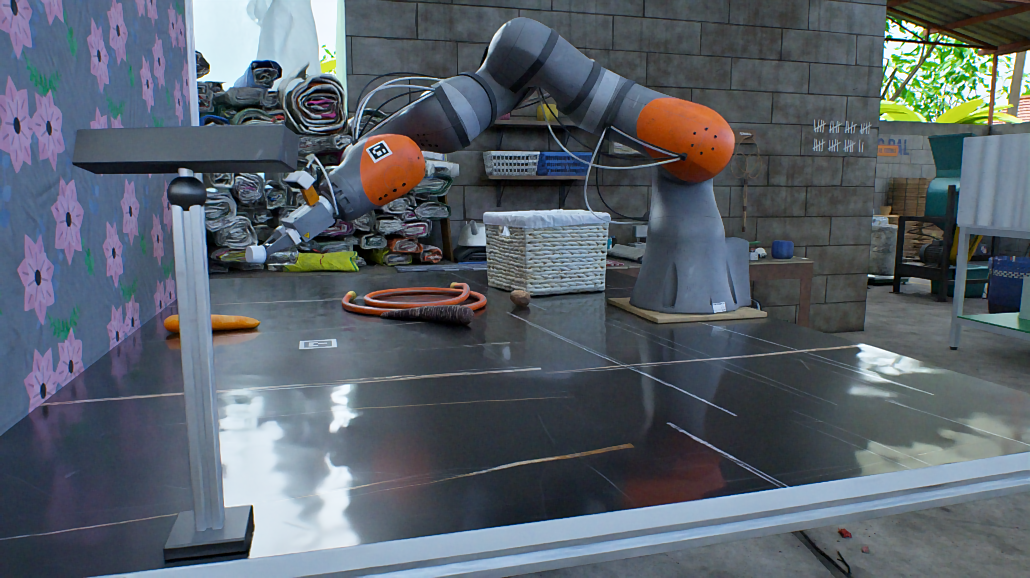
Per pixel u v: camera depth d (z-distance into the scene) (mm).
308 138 3298
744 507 627
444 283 1981
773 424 807
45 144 922
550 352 1160
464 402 892
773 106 4619
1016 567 1893
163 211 1601
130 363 1081
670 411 855
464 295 1650
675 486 641
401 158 1313
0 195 786
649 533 616
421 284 1960
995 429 784
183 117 1871
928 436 764
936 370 1041
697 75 4445
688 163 1403
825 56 4665
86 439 754
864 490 663
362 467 684
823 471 672
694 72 4437
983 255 9916
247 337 1271
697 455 715
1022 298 4321
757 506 631
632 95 1428
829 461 697
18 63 843
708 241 1456
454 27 4012
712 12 4408
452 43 4023
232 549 520
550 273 1745
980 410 852
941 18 9831
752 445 742
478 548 563
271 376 1011
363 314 1502
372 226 3597
